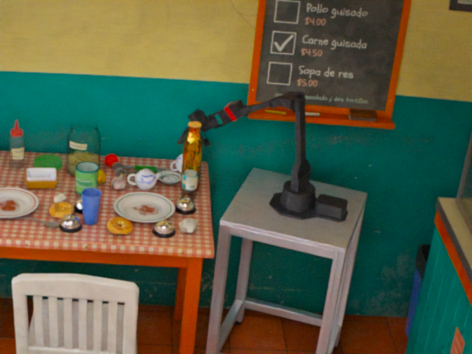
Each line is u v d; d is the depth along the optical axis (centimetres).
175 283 462.1
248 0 387.7
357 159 426.7
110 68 403.9
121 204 387.0
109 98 411.3
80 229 372.3
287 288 463.7
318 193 404.7
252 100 409.9
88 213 373.0
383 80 405.1
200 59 401.8
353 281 461.5
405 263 456.1
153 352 439.4
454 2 385.0
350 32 393.6
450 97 410.0
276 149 424.3
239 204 392.9
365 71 403.0
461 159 426.2
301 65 401.9
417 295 442.0
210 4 388.7
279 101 373.2
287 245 378.1
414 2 387.0
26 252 374.2
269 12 389.4
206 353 417.0
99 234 370.9
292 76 404.6
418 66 402.5
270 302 468.0
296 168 382.9
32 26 393.5
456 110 413.3
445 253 367.8
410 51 398.8
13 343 438.5
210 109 414.1
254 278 460.6
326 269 457.9
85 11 390.2
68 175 407.2
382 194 436.2
